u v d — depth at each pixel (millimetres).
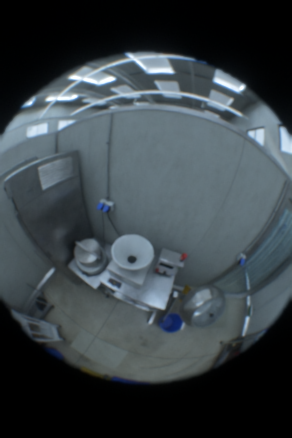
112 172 799
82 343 467
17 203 323
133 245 812
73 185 851
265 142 982
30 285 686
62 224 855
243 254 688
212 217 689
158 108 400
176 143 518
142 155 640
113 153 697
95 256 914
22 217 392
